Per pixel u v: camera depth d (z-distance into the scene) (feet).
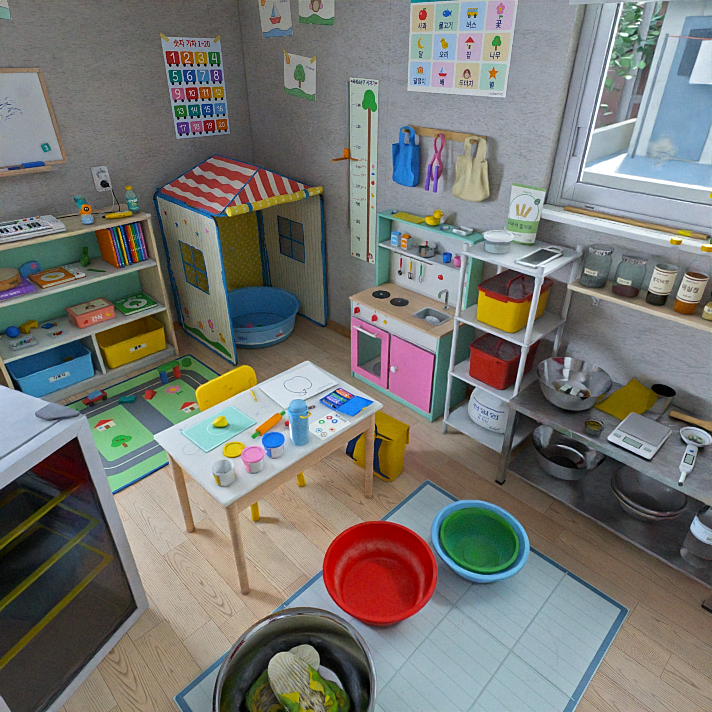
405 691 5.362
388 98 8.384
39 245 9.123
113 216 9.023
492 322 7.260
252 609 6.102
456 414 8.697
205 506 7.396
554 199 7.290
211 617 6.023
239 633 5.866
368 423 6.759
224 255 11.788
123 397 9.422
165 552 6.757
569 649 5.734
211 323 10.438
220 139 10.778
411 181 8.408
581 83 6.536
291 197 9.451
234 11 10.045
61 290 8.732
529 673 5.521
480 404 8.221
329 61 8.967
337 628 5.475
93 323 9.532
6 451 4.245
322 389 6.931
